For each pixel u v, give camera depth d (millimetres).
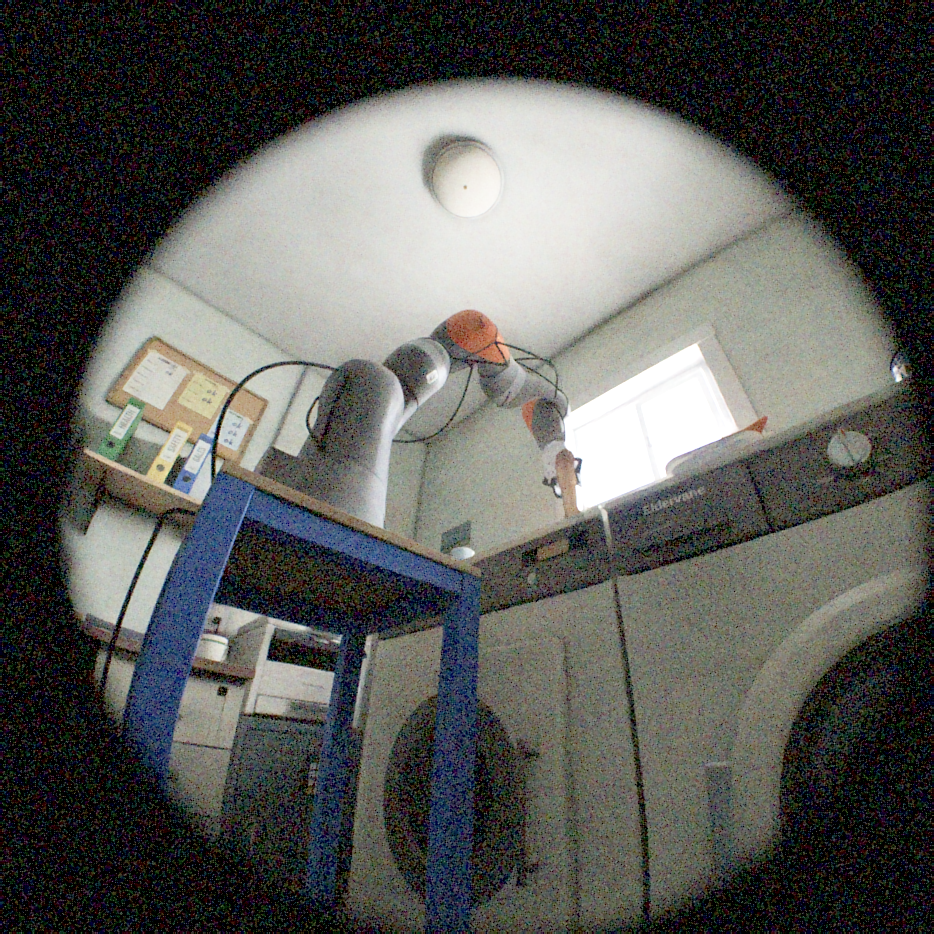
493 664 677
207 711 935
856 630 349
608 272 1824
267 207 1524
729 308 1526
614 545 641
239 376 1945
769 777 348
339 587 644
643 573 592
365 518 585
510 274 1850
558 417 1251
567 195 1531
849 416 467
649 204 1539
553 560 717
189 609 309
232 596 624
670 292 1811
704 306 1626
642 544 579
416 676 804
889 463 405
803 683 365
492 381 1108
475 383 2442
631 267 1796
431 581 528
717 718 443
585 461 1931
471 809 437
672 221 1593
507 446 2216
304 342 2172
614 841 454
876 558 389
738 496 532
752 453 545
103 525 1276
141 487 1286
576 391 1995
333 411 631
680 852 399
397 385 748
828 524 441
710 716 449
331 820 596
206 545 337
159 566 1403
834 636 363
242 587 641
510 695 626
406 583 522
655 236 1659
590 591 644
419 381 873
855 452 414
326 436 620
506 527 1934
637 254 1738
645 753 481
